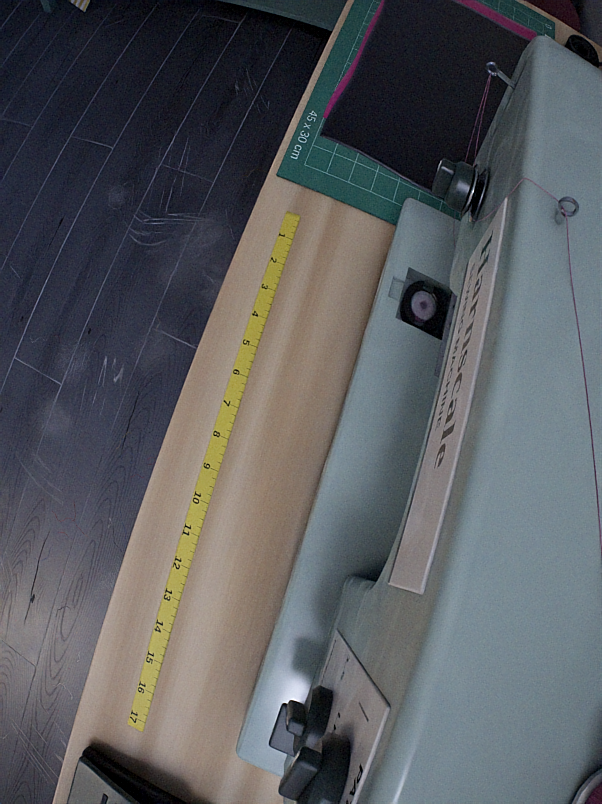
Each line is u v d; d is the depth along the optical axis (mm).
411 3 550
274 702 299
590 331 138
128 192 1336
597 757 109
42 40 1508
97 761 344
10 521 1124
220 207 1324
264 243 465
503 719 113
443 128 499
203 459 419
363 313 450
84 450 1170
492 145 227
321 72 514
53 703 1027
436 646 119
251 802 354
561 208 141
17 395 1198
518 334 138
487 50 535
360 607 228
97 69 1457
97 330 1240
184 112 1404
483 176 217
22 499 1138
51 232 1307
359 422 341
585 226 147
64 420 1186
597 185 151
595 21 1048
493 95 515
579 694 114
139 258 1287
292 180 479
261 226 469
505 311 143
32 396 1198
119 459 1168
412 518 179
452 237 375
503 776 109
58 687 1037
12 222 1317
